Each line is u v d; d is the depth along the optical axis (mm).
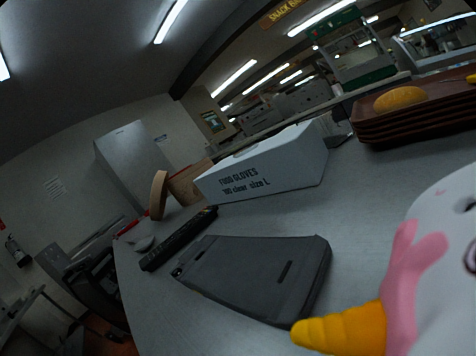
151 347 95
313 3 1661
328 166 246
